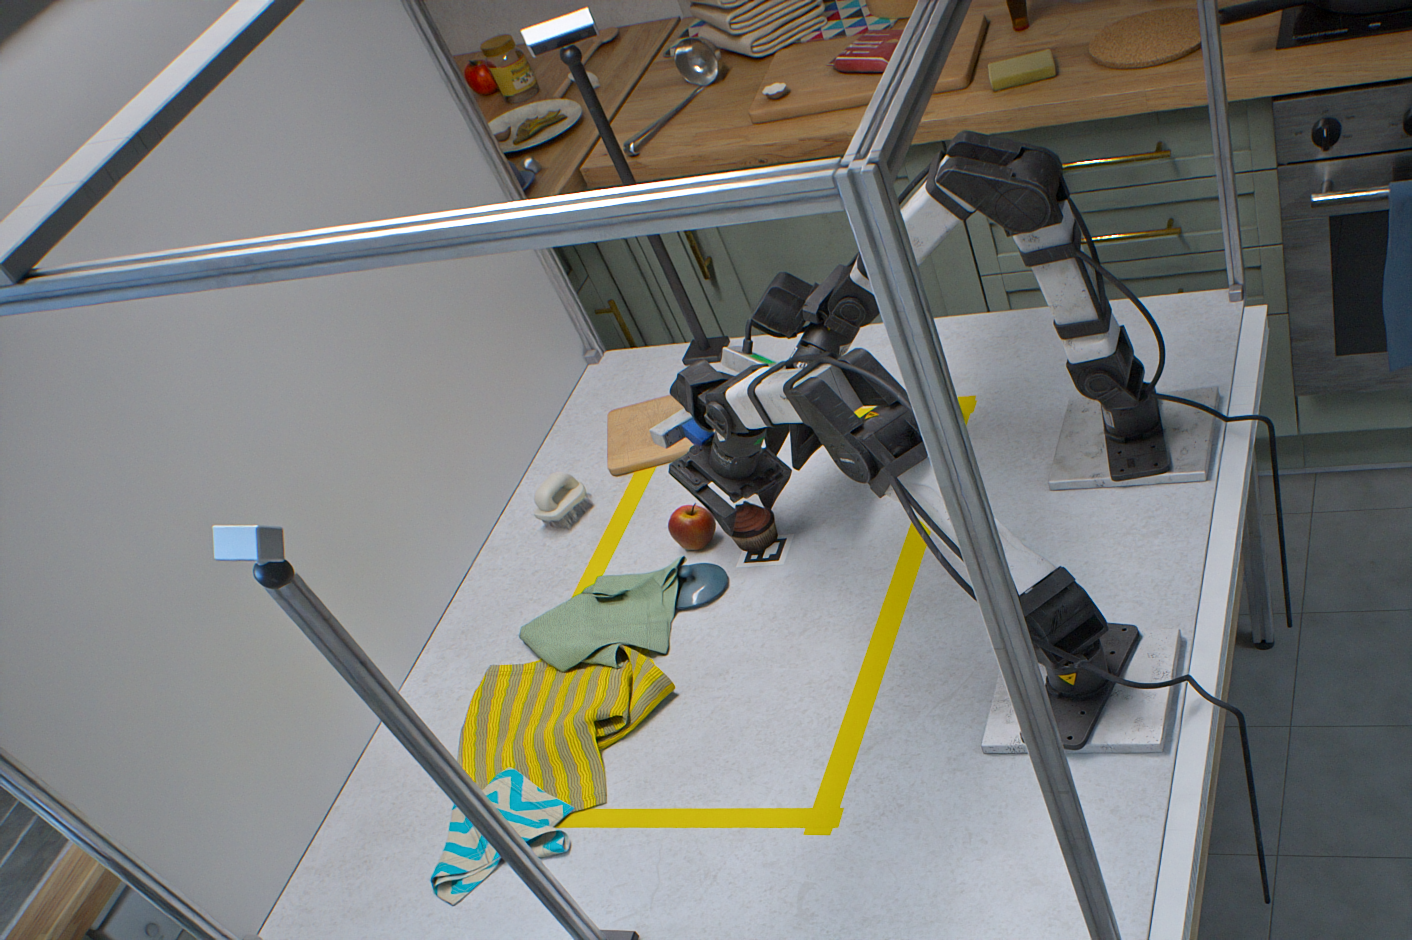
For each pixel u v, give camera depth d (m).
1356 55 2.193
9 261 0.879
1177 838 1.530
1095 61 2.372
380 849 1.803
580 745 1.800
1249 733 2.581
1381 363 2.613
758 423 1.705
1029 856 1.557
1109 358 1.812
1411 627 2.648
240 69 1.712
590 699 1.840
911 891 1.565
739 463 1.855
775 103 2.518
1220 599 1.737
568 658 1.914
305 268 0.833
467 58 3.066
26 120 1.454
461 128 2.101
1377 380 2.644
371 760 1.914
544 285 2.303
